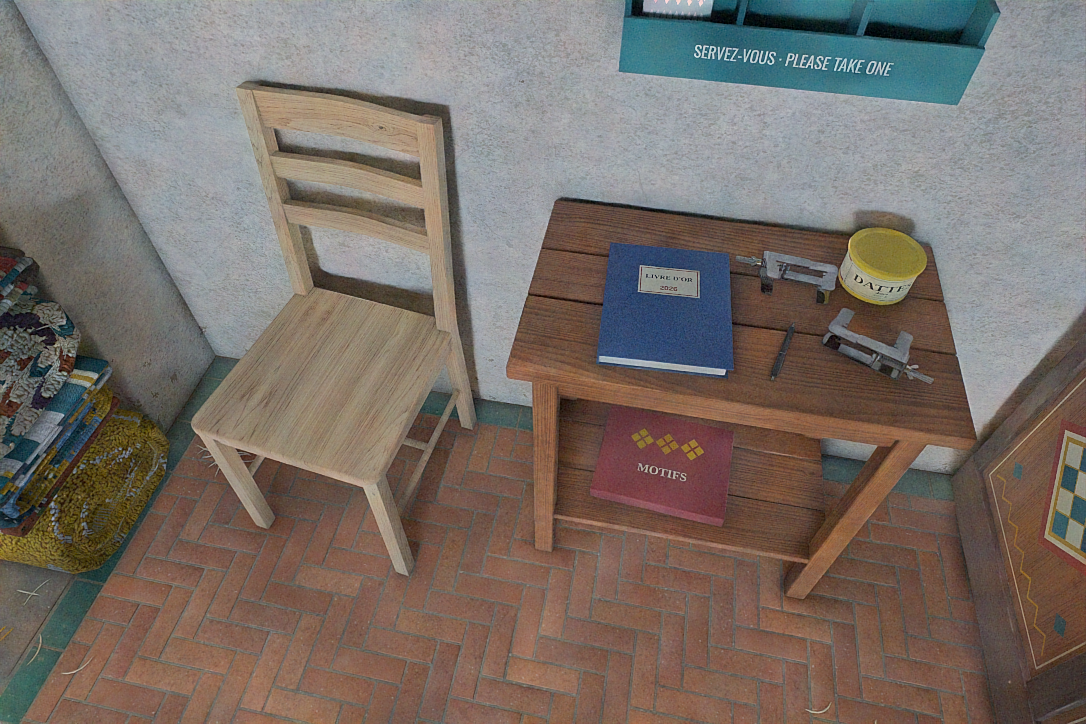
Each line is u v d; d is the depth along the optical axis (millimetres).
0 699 1505
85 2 1278
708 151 1260
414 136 1256
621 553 1716
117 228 1645
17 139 1356
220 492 1822
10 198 1360
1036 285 1343
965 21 1004
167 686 1522
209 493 1820
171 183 1591
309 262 1706
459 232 1533
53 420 1428
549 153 1331
